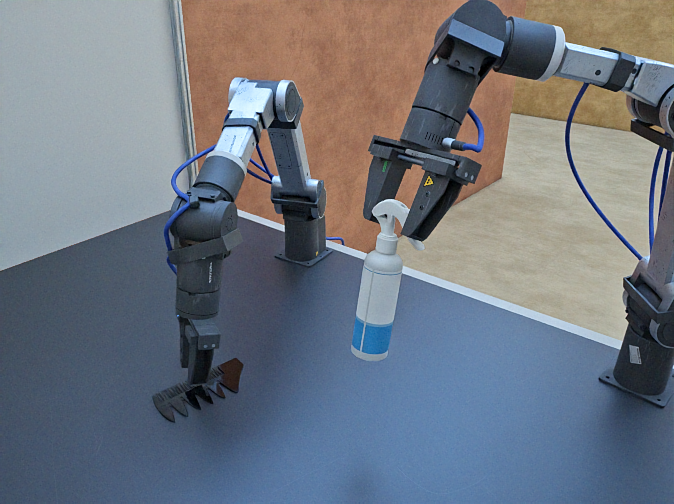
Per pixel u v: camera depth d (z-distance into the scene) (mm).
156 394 778
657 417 747
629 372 783
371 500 627
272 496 631
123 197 1277
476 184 4120
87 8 1094
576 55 589
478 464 674
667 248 705
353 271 1112
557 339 908
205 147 2090
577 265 3122
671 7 5260
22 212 1105
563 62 592
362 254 1186
